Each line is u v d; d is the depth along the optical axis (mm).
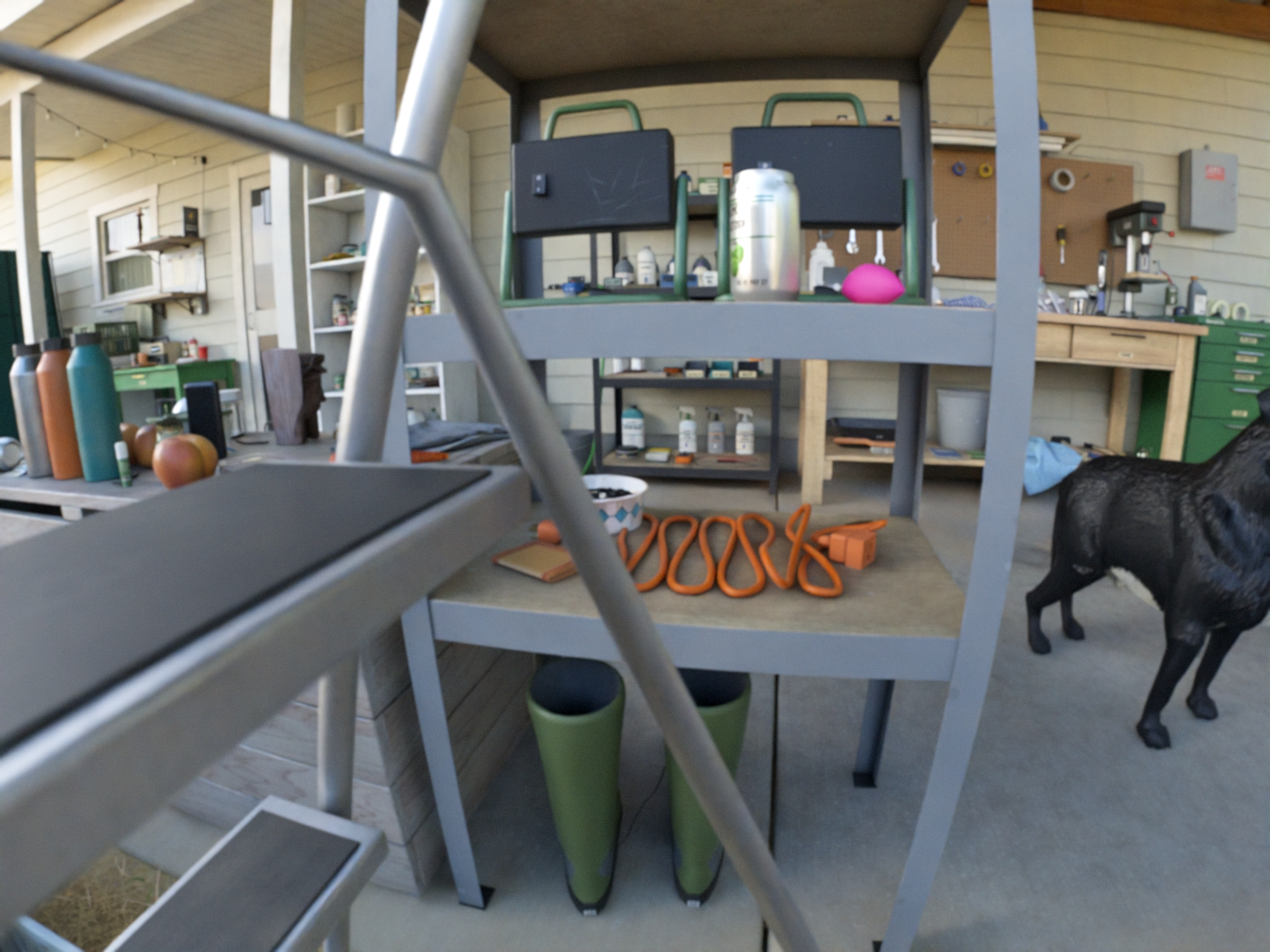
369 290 264
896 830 895
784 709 1264
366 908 756
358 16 2686
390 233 256
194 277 3932
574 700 813
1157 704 984
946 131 2561
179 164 3767
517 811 979
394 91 522
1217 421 2359
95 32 1959
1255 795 801
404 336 584
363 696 671
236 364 4034
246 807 799
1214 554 875
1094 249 2681
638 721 1242
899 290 515
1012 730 1113
